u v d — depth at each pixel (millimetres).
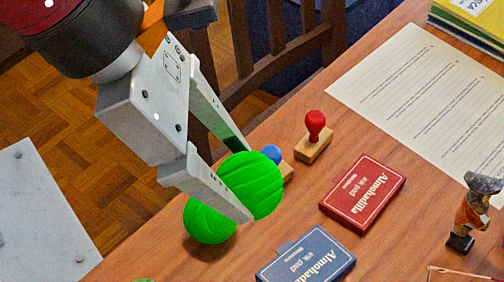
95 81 531
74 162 1921
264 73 1331
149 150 548
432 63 1062
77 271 1692
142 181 1878
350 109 1005
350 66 1059
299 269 827
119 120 521
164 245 867
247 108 2037
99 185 1871
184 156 562
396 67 1057
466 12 1084
